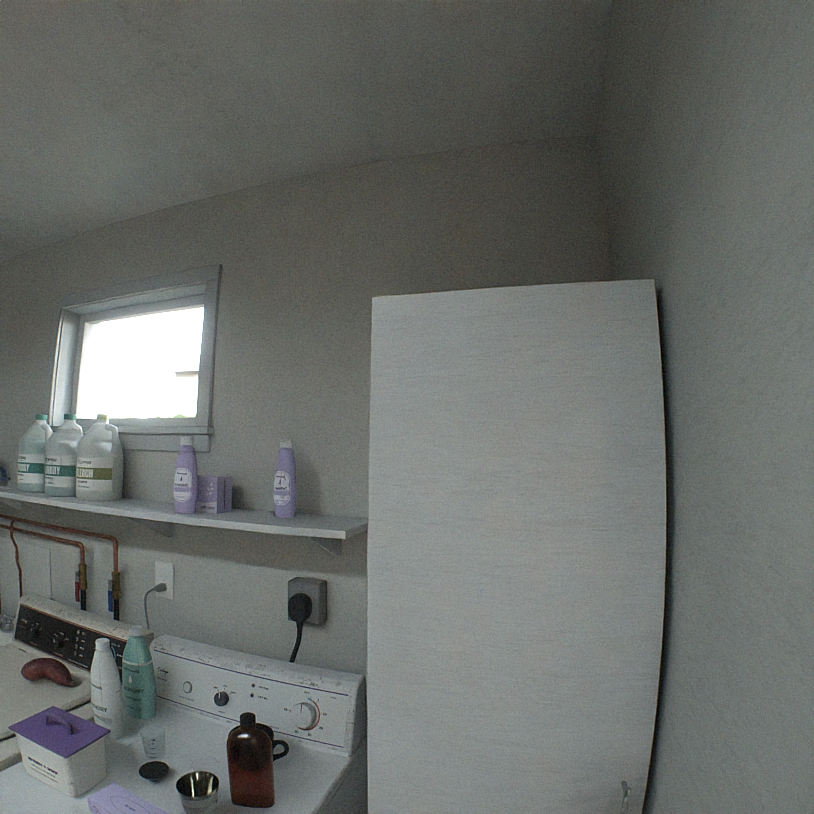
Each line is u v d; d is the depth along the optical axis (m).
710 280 0.514
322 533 1.066
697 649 0.537
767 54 0.297
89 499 1.377
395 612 0.772
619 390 0.714
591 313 0.738
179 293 1.625
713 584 0.505
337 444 1.338
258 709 1.088
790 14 0.246
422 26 0.888
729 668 0.430
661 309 0.740
